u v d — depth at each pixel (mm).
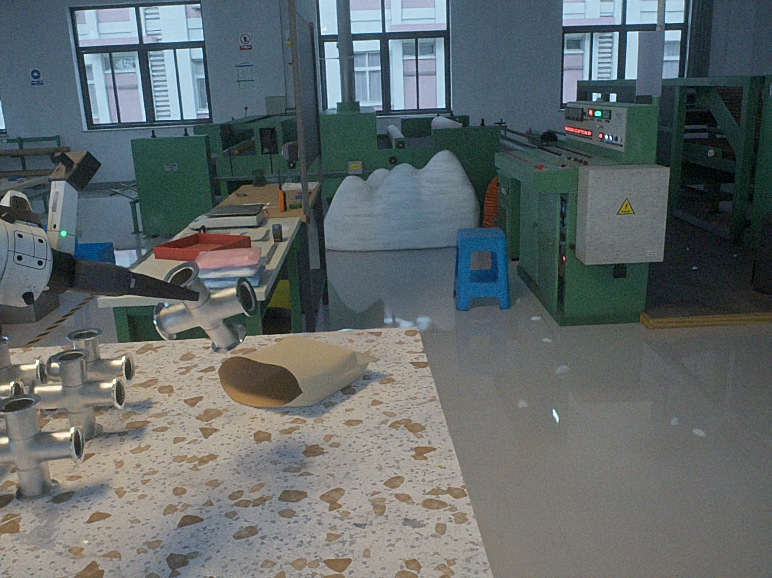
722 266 4823
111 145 10527
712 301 4089
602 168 3594
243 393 1178
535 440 2716
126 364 1151
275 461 959
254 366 1235
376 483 896
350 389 1179
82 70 10358
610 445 2652
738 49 10250
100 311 4587
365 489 884
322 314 4341
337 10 7232
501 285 4258
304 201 3211
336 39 10346
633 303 3936
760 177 5094
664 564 1985
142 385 1229
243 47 10168
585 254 3651
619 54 10475
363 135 6794
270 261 2375
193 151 6630
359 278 5121
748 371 3250
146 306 2073
